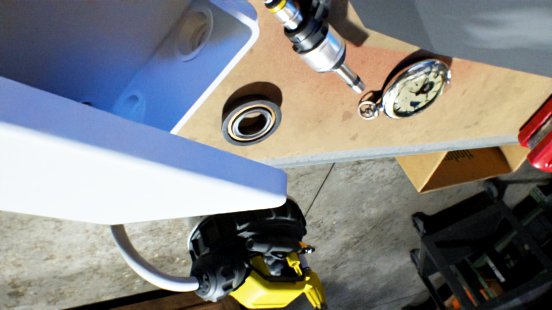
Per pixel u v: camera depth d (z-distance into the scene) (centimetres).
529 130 38.1
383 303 420.8
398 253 332.7
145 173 9.9
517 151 152.1
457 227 281.0
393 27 8.3
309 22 20.1
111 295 222.4
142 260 82.5
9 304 195.6
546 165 37.0
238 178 11.3
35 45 17.5
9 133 7.6
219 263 89.1
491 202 325.2
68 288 203.4
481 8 6.6
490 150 160.2
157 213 15.5
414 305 472.0
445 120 33.6
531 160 37.4
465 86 31.2
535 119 37.7
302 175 205.5
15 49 17.3
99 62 19.1
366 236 286.3
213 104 23.7
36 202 14.4
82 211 15.8
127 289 223.8
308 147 29.7
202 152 10.6
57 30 17.4
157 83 18.9
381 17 8.2
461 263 397.4
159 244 204.2
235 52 15.9
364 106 28.6
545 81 34.8
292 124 27.3
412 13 7.5
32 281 189.3
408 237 315.6
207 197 12.2
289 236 105.2
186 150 10.3
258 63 22.7
